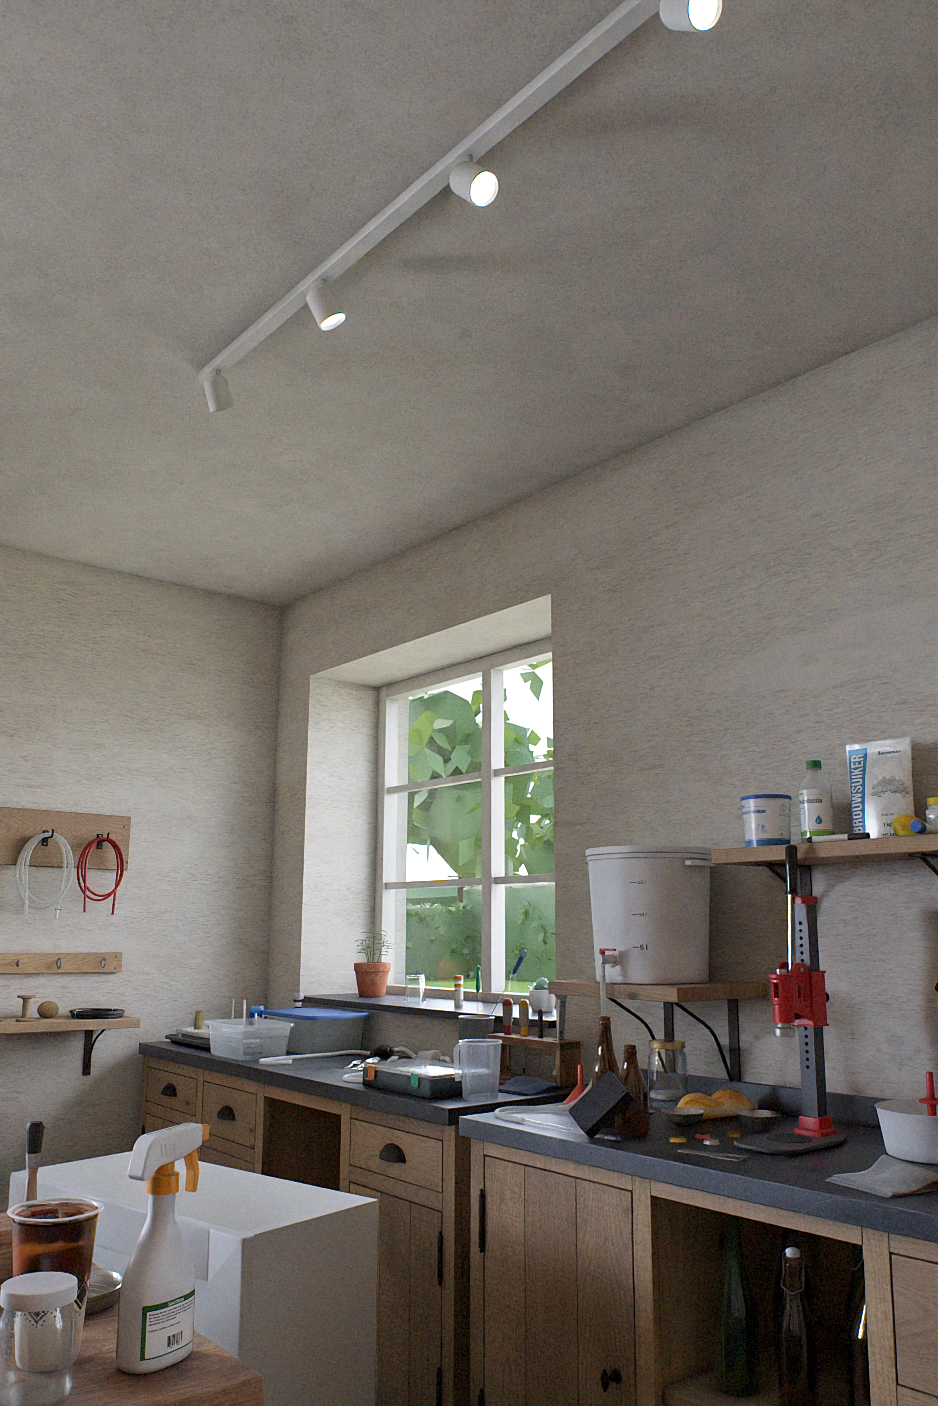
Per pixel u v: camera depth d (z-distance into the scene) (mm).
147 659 4141
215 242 2134
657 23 1602
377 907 4318
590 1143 2064
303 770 4254
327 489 3350
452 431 2956
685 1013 2653
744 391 2723
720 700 2701
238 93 1744
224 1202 2052
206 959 4101
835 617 2474
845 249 2143
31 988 3671
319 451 3083
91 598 4034
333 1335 1951
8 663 3797
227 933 4174
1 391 2731
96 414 2857
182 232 2102
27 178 1943
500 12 1585
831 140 1841
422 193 1955
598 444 3030
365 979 3938
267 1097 3156
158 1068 3724
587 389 2720
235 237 2119
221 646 4357
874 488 2438
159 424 2916
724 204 2013
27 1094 3605
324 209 2035
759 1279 2138
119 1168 2331
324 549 3881
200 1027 3832
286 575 4168
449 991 3897
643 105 1768
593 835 2980
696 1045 2613
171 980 3998
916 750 2275
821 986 2149
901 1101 2037
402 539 3779
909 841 2032
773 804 2366
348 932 4237
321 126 1819
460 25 1609
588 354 2553
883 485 2421
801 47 1642
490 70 1696
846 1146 2023
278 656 4523
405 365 2608
